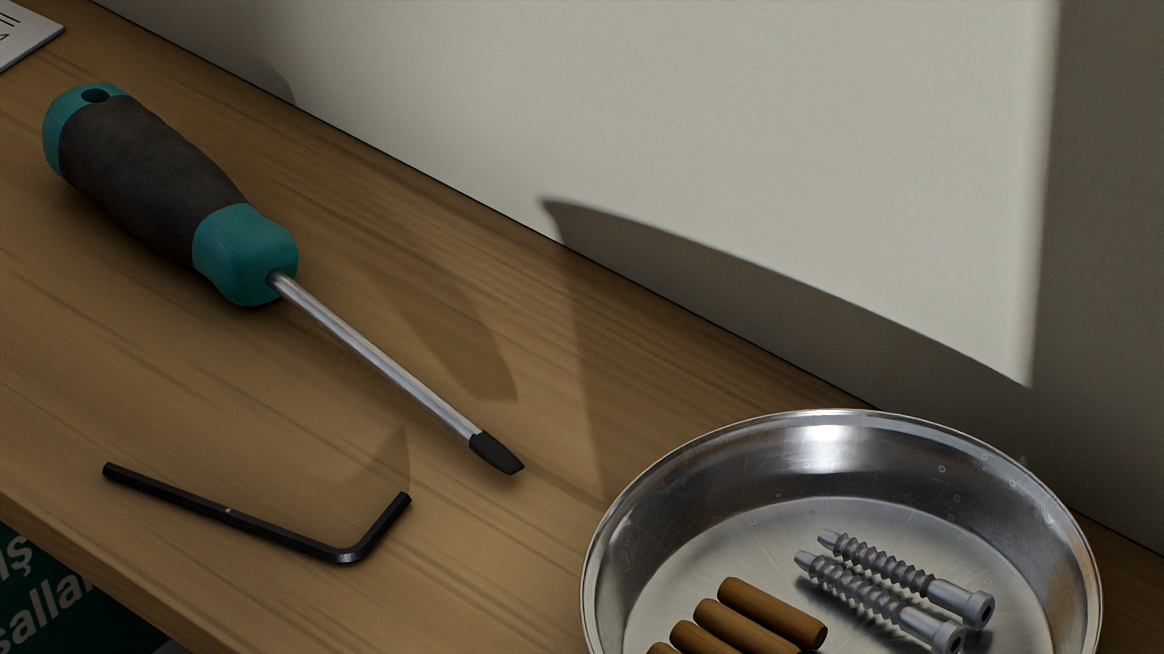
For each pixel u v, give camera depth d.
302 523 0.654
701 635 0.593
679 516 0.623
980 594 0.597
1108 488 0.637
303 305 0.698
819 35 0.629
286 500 0.660
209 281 0.726
